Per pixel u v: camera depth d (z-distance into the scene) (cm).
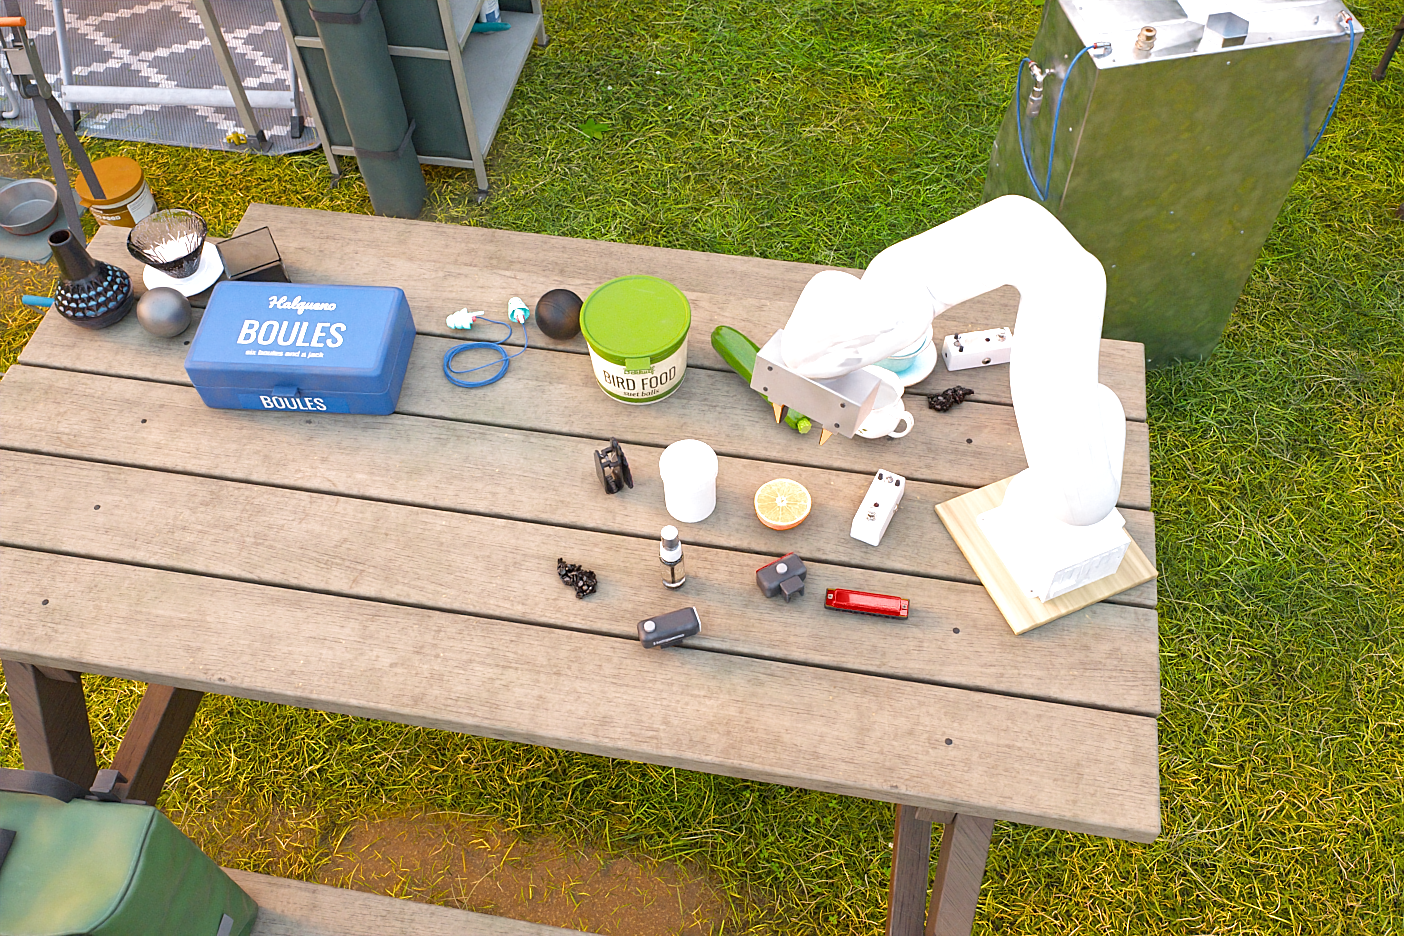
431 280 188.9
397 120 283.2
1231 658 230.3
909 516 162.2
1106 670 149.0
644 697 148.5
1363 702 224.0
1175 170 221.8
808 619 153.9
